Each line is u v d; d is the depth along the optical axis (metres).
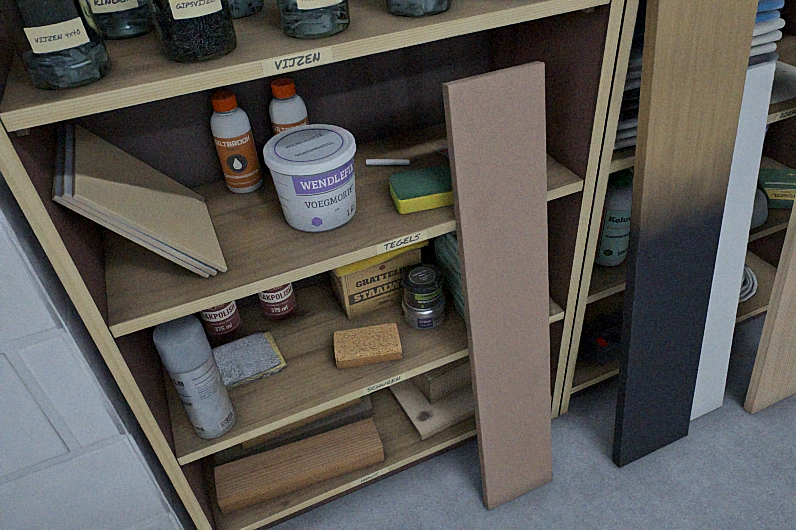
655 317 0.993
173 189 0.849
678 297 0.995
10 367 0.676
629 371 1.029
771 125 1.365
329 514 1.119
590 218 0.947
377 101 0.997
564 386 1.199
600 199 0.927
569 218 0.959
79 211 0.650
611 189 1.040
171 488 0.982
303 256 0.787
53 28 0.535
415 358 0.994
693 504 1.088
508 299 0.906
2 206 0.595
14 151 0.556
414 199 0.838
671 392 1.108
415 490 1.146
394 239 0.807
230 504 1.041
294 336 1.053
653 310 0.983
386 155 0.991
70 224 0.682
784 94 1.039
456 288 1.052
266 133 0.949
